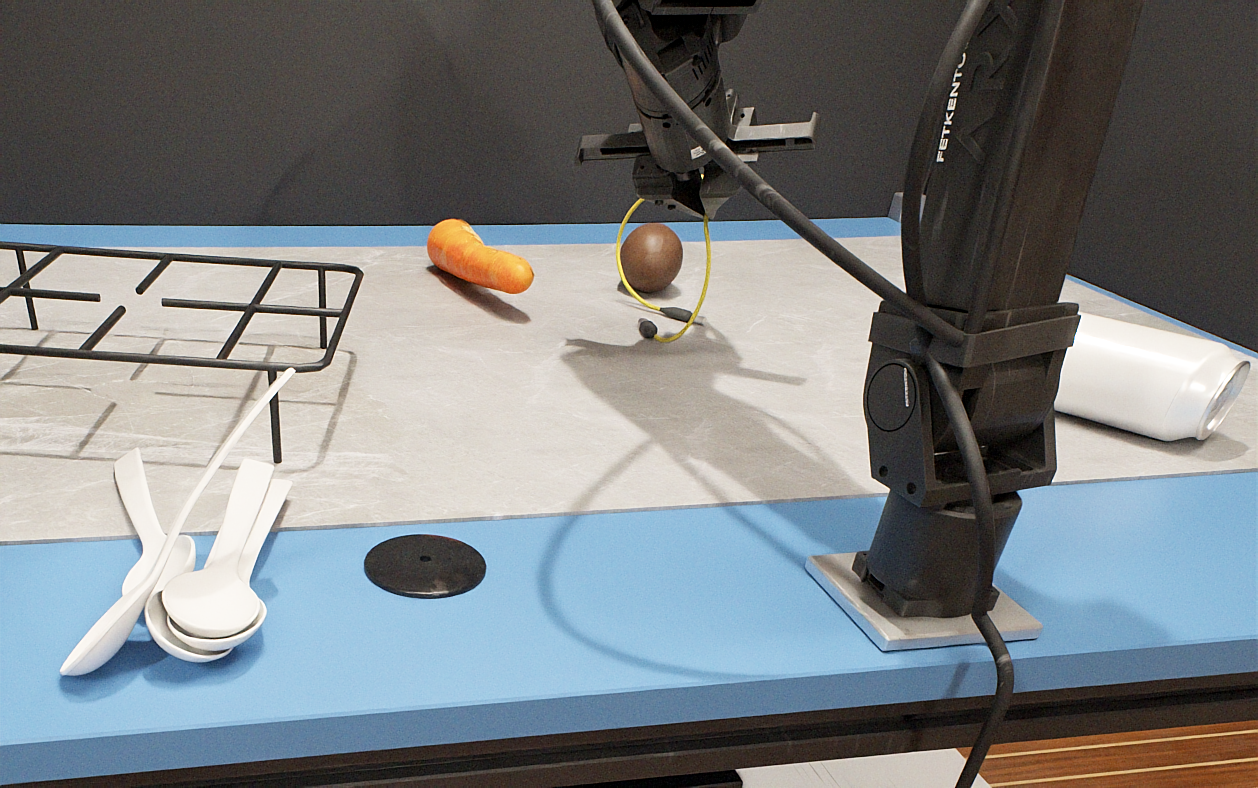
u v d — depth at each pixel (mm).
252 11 1075
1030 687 569
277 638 542
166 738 484
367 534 634
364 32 1103
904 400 518
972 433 479
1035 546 650
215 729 486
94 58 1075
